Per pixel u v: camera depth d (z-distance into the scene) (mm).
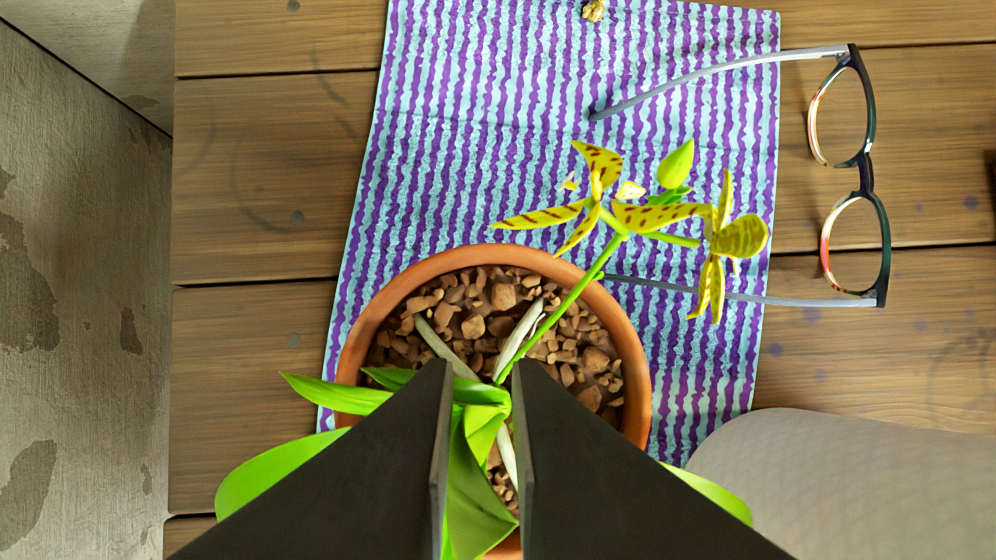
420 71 337
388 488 78
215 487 309
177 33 343
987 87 347
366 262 322
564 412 99
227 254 326
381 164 330
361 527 71
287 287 324
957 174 339
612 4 345
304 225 329
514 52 340
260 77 340
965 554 142
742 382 317
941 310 328
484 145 332
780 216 334
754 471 247
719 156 334
